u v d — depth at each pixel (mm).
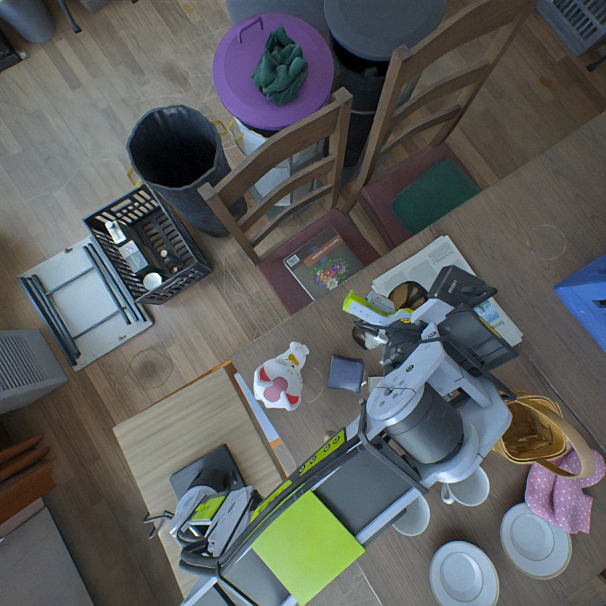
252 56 788
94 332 1360
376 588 587
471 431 200
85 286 1385
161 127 970
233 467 592
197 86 1527
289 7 1126
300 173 698
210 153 1142
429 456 192
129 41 1552
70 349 1328
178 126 988
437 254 650
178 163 1153
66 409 1343
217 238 1435
